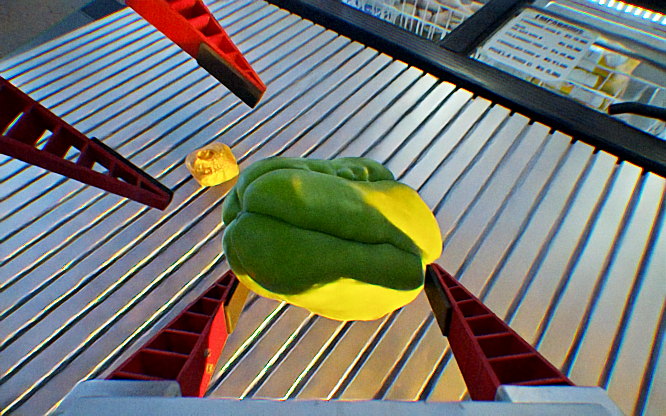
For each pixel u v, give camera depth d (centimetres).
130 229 49.6
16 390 38.1
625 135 69.1
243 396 38.0
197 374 10.5
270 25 81.1
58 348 40.5
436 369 40.4
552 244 48.2
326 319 42.4
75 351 40.5
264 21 81.4
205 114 63.3
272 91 67.0
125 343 41.0
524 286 46.1
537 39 90.7
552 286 44.8
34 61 72.5
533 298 43.9
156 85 68.0
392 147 58.6
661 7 108.5
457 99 65.6
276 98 65.8
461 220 51.9
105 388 8.8
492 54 86.9
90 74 70.3
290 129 61.1
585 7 121.0
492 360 10.0
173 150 58.2
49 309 43.5
